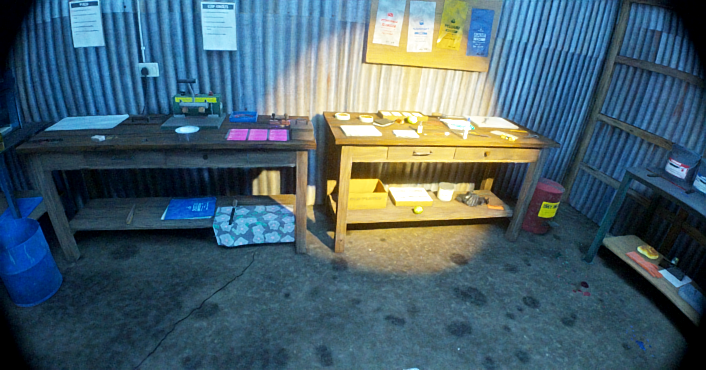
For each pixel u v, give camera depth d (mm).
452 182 3010
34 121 2033
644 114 2434
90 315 1579
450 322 1796
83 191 2365
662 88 2246
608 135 2796
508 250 2459
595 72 2765
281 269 2075
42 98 1993
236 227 2105
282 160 1894
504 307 1922
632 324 1810
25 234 1657
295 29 2162
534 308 1924
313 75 2332
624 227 2649
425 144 1952
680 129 2124
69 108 2063
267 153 1856
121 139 1682
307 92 2367
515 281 2142
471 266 2255
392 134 1991
